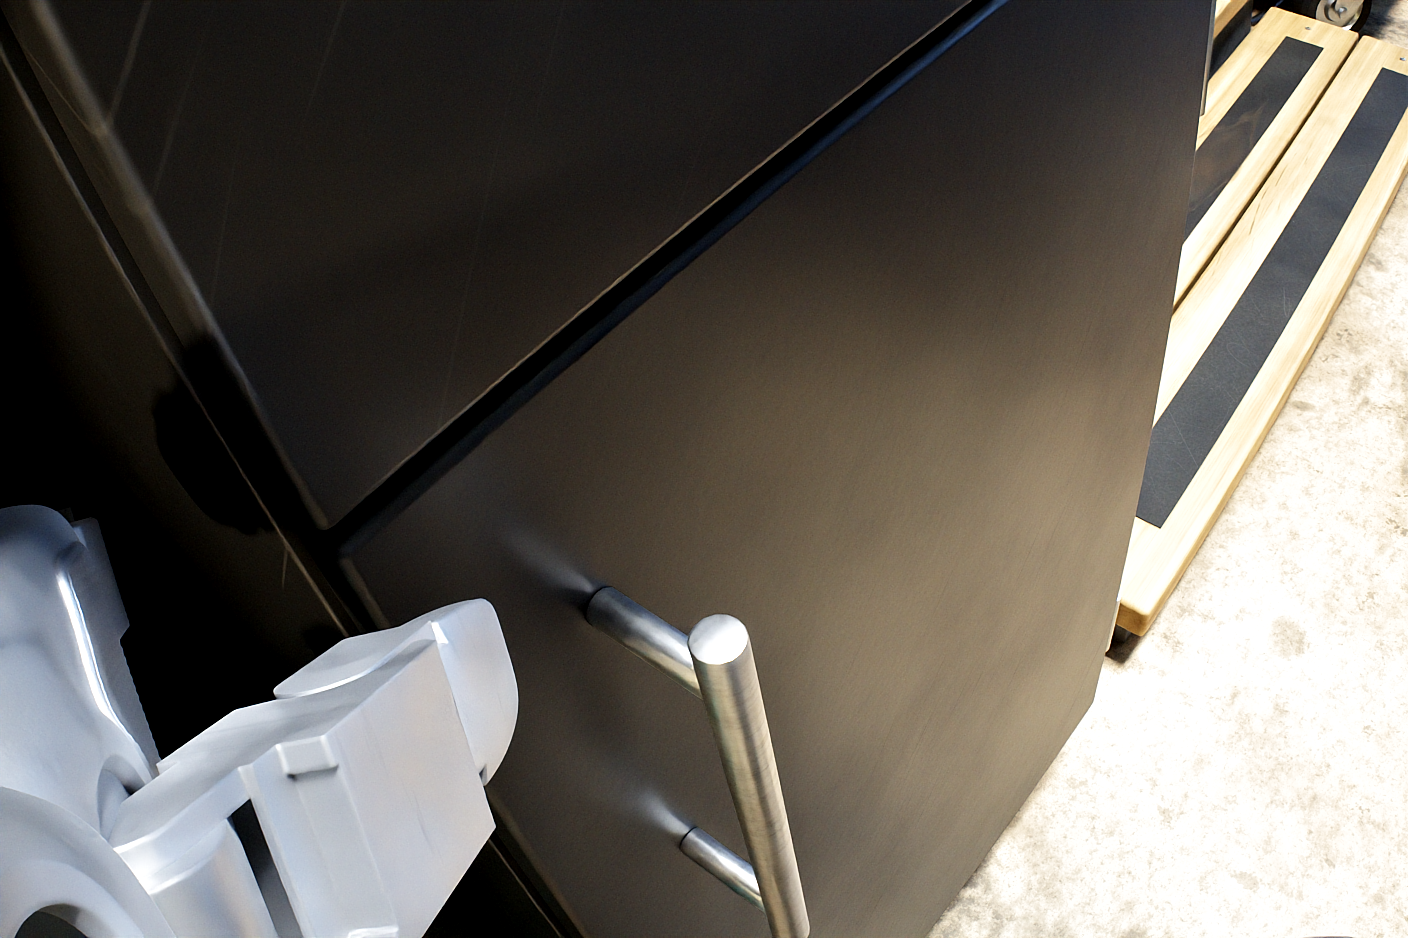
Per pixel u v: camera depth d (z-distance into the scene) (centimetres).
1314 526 97.2
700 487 27.1
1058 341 41.9
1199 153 121.6
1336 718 84.7
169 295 15.5
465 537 21.6
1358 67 129.7
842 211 26.8
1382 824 78.0
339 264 16.8
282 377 16.9
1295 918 75.0
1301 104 125.7
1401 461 99.9
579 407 22.5
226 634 49.5
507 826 27.3
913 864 59.3
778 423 28.6
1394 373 107.2
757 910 43.3
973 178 31.2
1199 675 90.1
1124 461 57.3
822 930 51.7
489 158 18.1
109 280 17.0
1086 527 56.6
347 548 19.5
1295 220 111.8
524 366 21.6
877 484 34.6
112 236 15.8
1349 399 106.1
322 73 15.2
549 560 23.8
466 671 16.0
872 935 59.8
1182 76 41.6
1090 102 35.5
